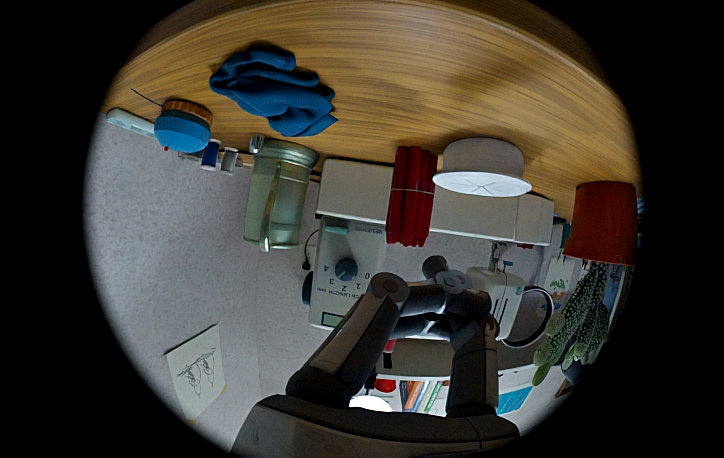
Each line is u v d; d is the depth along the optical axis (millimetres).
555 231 648
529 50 51
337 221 314
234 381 492
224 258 504
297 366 680
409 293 81
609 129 63
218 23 56
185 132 131
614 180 115
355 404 363
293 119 130
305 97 110
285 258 702
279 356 686
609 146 77
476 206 272
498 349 577
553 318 110
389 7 53
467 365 63
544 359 109
